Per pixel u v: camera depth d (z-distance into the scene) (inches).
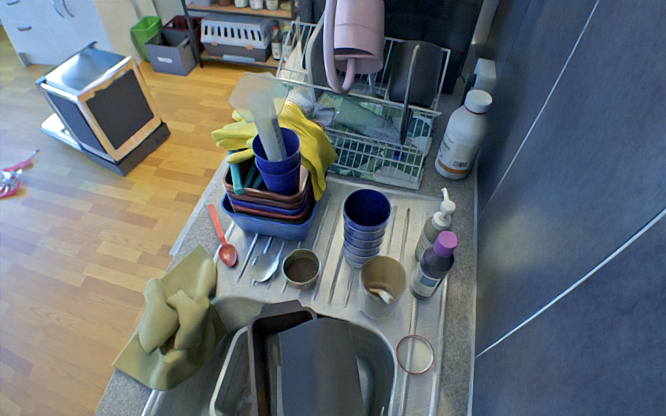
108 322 58.67
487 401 19.85
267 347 25.73
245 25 91.46
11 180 75.30
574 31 17.56
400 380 23.15
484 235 27.88
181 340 22.85
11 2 83.77
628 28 12.48
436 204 31.95
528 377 15.80
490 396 19.62
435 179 33.87
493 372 20.09
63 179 77.19
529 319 17.28
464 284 27.54
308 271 27.28
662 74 10.25
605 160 13.19
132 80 69.92
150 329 22.35
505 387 17.98
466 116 28.76
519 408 15.84
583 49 16.31
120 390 21.90
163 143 84.77
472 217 31.38
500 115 29.77
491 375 20.27
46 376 52.22
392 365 24.06
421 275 23.77
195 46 97.82
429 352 24.23
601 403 10.35
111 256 66.26
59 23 88.87
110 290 62.16
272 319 24.71
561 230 15.84
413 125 38.07
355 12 26.20
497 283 22.82
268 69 104.32
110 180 77.43
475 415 21.11
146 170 79.50
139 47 103.47
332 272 27.62
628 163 11.67
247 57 98.93
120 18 92.74
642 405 8.53
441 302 26.40
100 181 77.17
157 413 21.38
